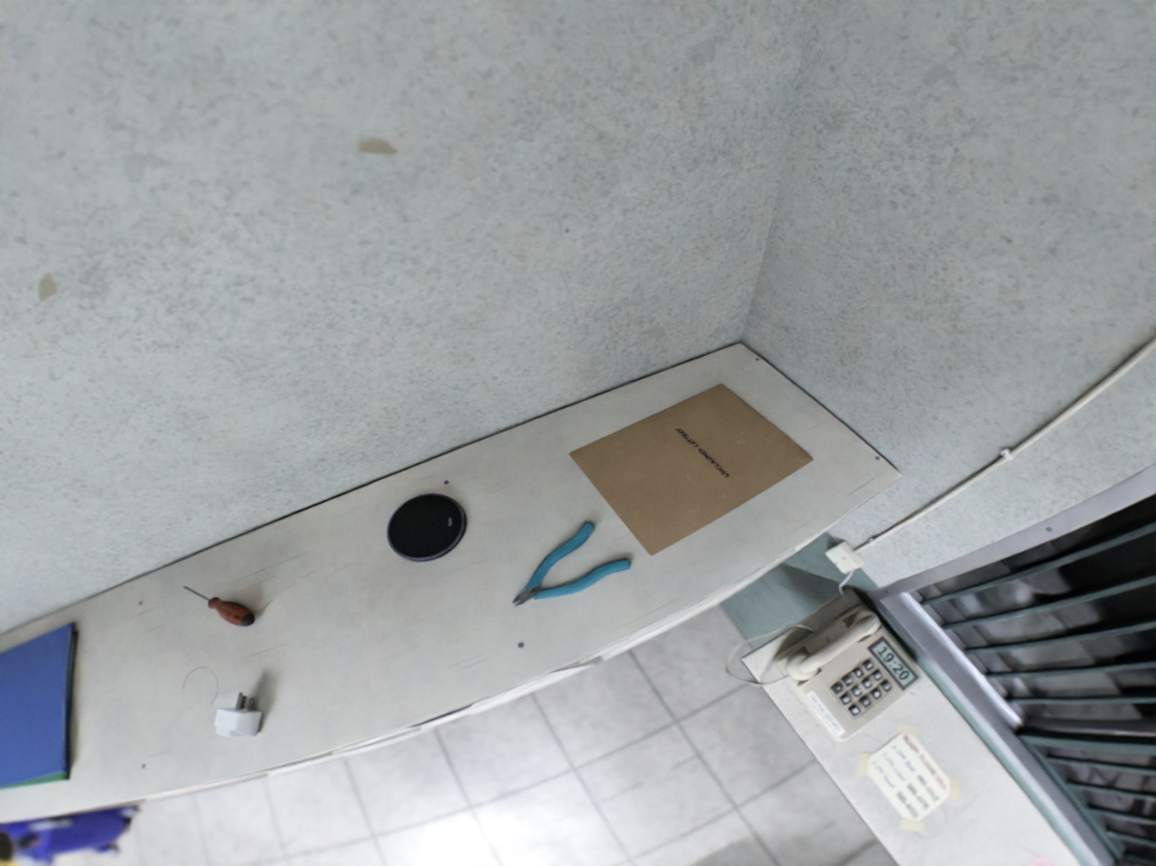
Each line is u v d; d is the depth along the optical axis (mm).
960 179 245
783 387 565
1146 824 241
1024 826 324
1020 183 207
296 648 365
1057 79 143
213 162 188
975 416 338
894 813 393
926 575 478
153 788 245
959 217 264
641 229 392
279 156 207
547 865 885
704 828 938
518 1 186
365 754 1140
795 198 404
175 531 406
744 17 238
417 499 479
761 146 358
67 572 351
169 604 395
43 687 289
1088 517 256
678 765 1092
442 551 432
